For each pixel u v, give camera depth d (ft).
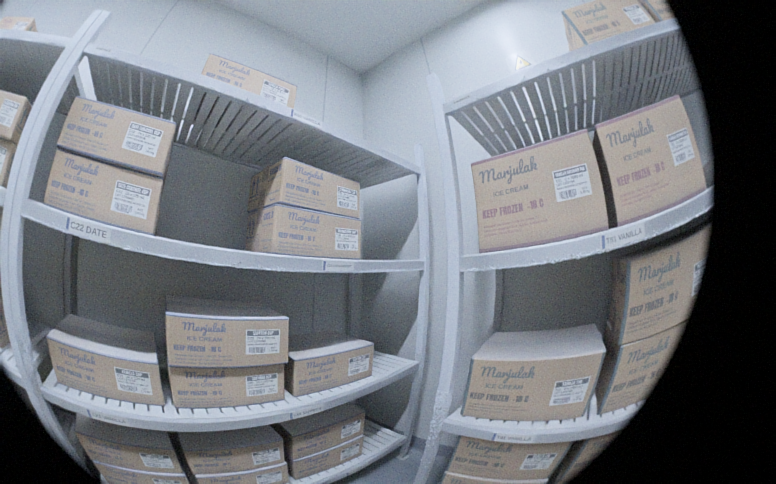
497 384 1.239
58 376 0.520
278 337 1.964
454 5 3.846
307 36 5.109
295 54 5.003
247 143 3.063
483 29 3.574
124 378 1.020
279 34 4.839
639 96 1.035
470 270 1.683
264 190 2.717
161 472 0.619
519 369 1.163
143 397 1.050
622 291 0.765
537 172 1.555
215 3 3.908
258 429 1.722
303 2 4.181
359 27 4.807
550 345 1.209
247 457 1.293
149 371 1.207
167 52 3.177
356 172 3.925
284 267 2.045
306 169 2.686
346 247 2.771
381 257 4.544
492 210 1.818
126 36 2.658
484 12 3.553
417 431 2.638
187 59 3.413
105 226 1.202
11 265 0.489
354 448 2.000
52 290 1.416
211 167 3.430
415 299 3.732
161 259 2.674
